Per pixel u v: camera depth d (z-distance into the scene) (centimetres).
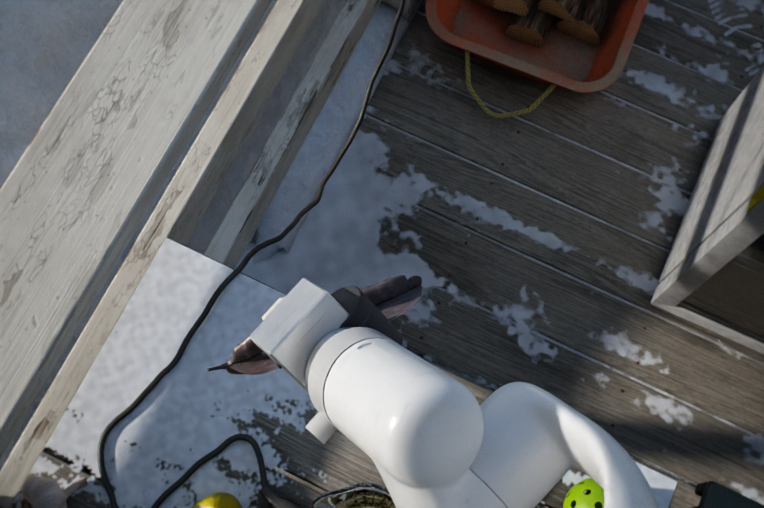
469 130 205.9
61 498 100.2
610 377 189.7
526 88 209.7
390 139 204.7
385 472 62.4
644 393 188.9
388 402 60.8
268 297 112.4
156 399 108.2
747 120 176.9
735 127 185.3
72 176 101.6
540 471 64.7
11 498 118.9
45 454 106.0
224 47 107.0
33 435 121.4
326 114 200.7
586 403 187.9
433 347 190.6
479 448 62.8
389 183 201.4
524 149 204.9
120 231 99.9
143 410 107.8
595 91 197.0
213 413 107.9
